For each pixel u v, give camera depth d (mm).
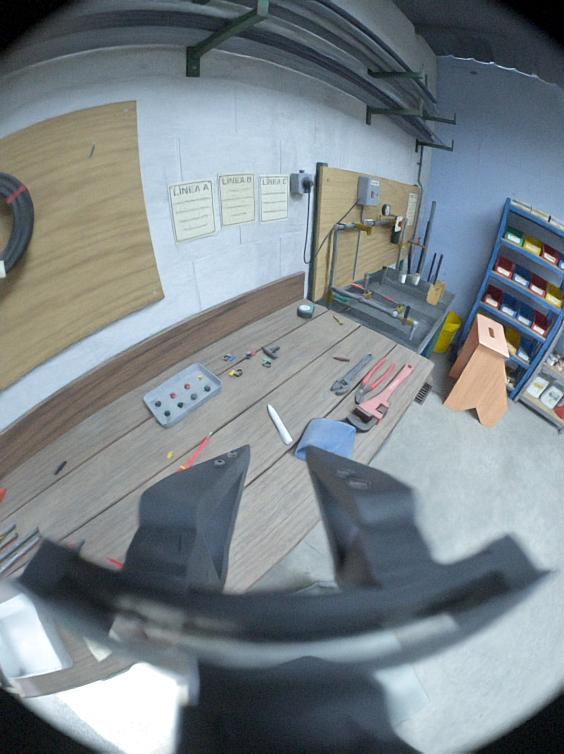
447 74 858
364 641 335
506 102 696
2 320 348
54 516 401
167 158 488
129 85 270
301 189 828
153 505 61
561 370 1373
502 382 1393
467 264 1939
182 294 773
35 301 409
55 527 381
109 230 481
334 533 89
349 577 65
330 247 1137
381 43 355
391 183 1232
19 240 276
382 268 1533
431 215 1754
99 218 444
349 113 776
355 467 93
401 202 1440
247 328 1007
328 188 912
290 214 921
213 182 630
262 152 671
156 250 629
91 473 517
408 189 1425
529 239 1284
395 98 605
